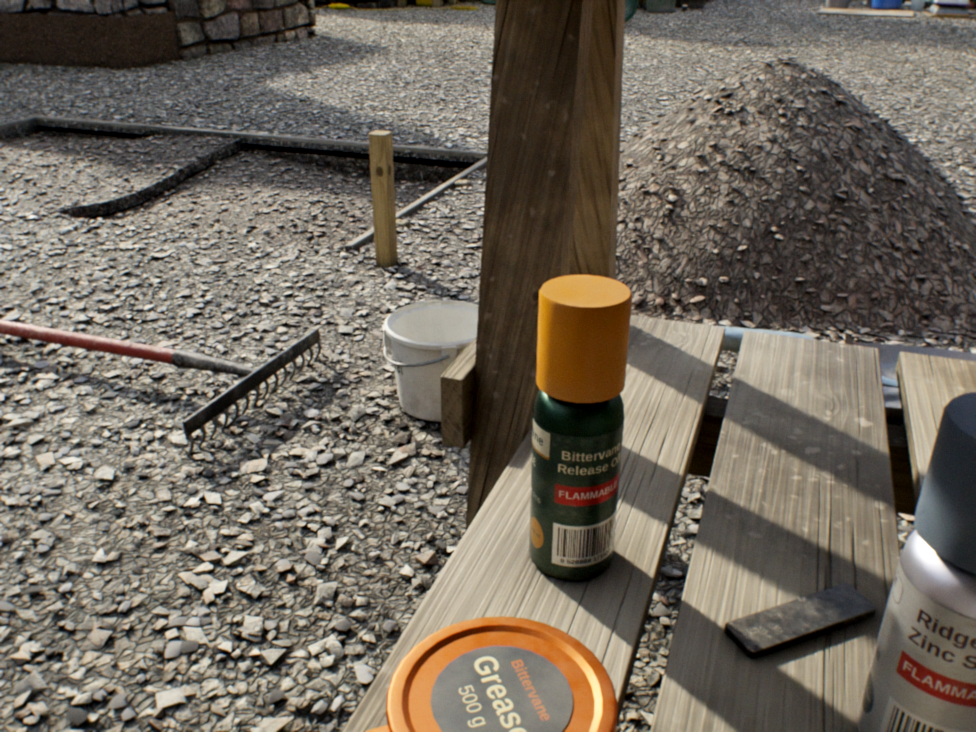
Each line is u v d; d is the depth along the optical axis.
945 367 0.882
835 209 1.785
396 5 9.655
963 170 2.869
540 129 0.698
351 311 1.754
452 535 1.107
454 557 0.610
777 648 0.529
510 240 0.731
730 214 1.805
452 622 0.552
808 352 0.913
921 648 0.414
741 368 0.879
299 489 1.198
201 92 4.261
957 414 0.387
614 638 0.539
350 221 2.521
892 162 1.883
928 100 4.085
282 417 1.363
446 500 1.175
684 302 1.749
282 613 0.977
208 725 0.837
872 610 0.554
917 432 0.766
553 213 0.713
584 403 0.533
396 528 1.120
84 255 2.072
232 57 5.514
